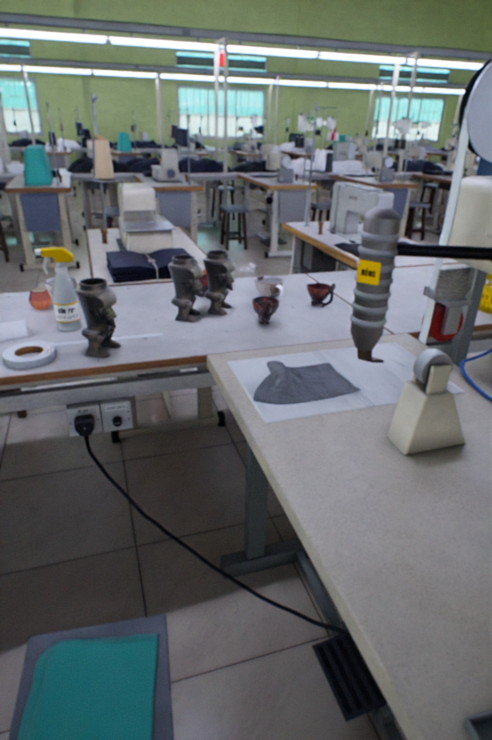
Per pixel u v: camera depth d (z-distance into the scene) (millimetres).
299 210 5189
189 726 1224
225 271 1619
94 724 809
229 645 1415
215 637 1435
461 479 884
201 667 1356
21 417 2433
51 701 837
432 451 958
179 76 9810
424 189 8336
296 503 818
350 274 2163
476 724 520
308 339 1508
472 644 604
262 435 991
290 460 920
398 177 6639
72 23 5086
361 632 617
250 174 5947
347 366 1277
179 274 1546
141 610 1507
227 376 1213
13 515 1847
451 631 618
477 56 6534
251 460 1438
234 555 1630
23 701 842
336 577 687
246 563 1612
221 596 1559
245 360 1291
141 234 2308
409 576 692
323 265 3179
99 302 1295
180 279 1555
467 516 801
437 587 677
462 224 828
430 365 890
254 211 8076
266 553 1641
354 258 2419
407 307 1795
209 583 1601
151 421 2441
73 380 1340
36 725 803
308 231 2979
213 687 1309
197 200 8977
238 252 5573
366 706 1209
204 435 2346
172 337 1494
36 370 1279
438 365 887
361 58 6104
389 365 1288
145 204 2352
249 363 1276
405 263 2359
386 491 850
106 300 1299
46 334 1488
